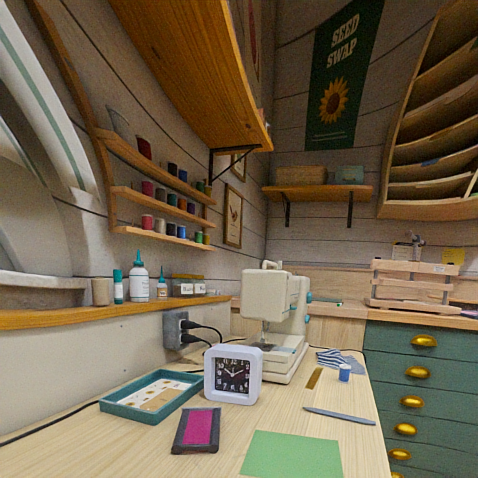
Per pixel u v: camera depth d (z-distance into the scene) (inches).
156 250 29.45
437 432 40.61
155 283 30.09
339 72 57.01
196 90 27.17
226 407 20.00
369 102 56.23
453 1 43.27
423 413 40.68
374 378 41.80
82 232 20.46
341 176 52.78
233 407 20.06
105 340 20.51
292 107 60.13
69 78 20.62
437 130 48.68
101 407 17.73
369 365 41.61
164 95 28.39
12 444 14.85
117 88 23.88
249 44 47.50
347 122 57.60
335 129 58.43
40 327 15.78
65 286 18.38
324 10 57.12
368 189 51.24
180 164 31.06
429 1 53.79
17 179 17.38
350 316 39.96
